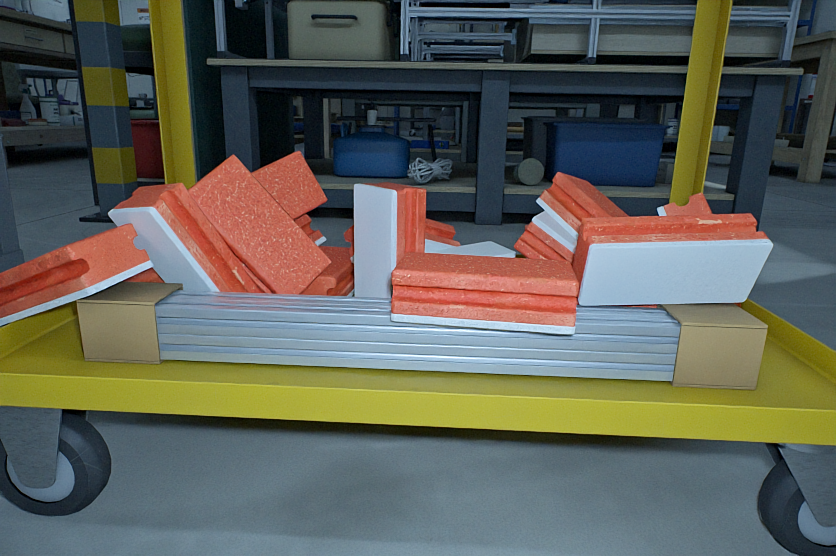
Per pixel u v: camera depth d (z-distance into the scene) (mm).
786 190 3172
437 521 519
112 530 500
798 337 566
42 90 8690
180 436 646
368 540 494
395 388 482
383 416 429
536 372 503
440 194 1950
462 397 421
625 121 2525
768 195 2934
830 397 482
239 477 576
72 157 4336
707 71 771
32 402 443
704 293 516
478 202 1938
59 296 497
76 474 493
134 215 516
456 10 1817
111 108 1780
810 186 3404
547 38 1865
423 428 673
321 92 2970
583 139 2020
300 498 546
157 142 2174
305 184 693
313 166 2589
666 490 570
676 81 1813
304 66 1827
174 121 828
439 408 424
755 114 1815
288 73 1873
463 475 587
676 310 509
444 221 2010
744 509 544
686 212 572
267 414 434
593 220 509
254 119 1957
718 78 746
